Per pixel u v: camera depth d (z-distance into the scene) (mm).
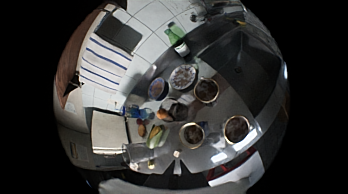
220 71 484
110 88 284
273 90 79
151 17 190
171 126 333
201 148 228
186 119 300
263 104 128
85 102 326
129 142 534
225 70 459
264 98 146
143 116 478
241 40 275
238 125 168
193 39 348
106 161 610
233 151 152
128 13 122
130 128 561
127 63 241
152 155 350
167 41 338
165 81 433
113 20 112
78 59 114
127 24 173
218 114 230
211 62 416
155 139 313
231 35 251
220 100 237
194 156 231
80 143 350
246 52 323
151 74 458
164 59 408
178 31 301
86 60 113
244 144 134
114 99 492
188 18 235
